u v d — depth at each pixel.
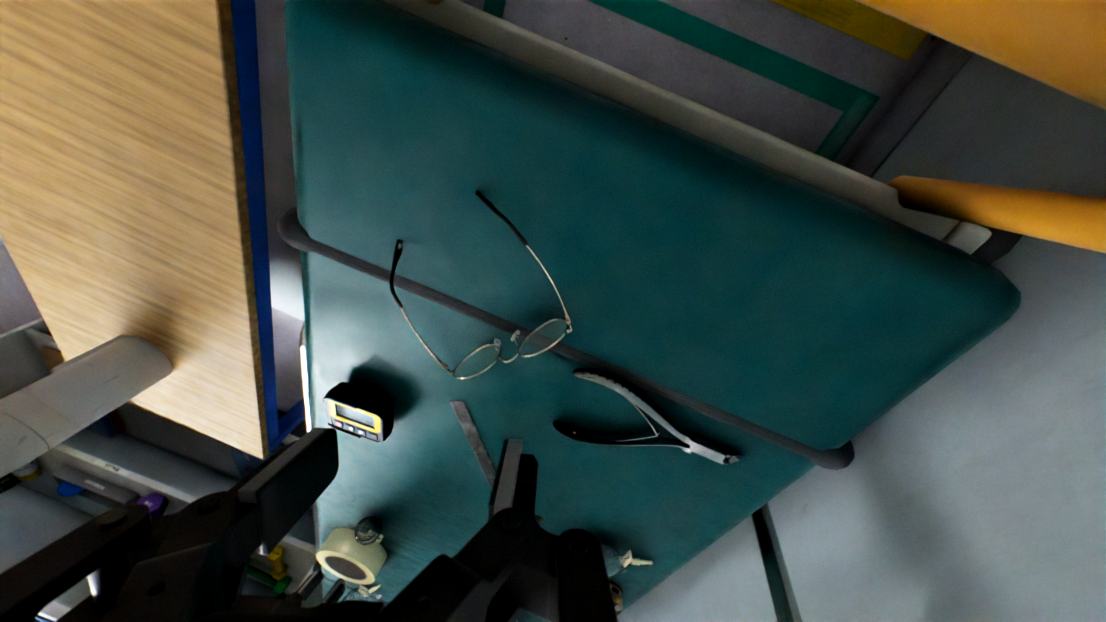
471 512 0.536
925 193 0.285
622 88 0.312
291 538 1.265
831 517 0.484
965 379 0.400
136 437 1.795
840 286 0.266
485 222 0.296
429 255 0.323
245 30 0.382
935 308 0.261
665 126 0.261
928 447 0.408
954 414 0.397
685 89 0.735
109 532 0.089
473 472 0.482
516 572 0.095
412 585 0.077
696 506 0.426
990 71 0.518
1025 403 0.345
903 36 0.634
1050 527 0.301
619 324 0.320
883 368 0.292
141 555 0.091
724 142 0.317
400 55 0.248
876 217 0.261
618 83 0.311
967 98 0.536
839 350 0.292
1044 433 0.326
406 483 0.531
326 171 0.302
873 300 0.266
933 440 0.406
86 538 0.087
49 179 0.503
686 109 0.310
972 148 0.498
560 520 0.499
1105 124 0.370
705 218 0.261
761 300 0.283
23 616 0.074
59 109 0.442
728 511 0.419
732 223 0.259
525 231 0.293
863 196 0.317
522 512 0.104
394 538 0.633
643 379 0.345
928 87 0.612
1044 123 0.424
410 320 0.367
